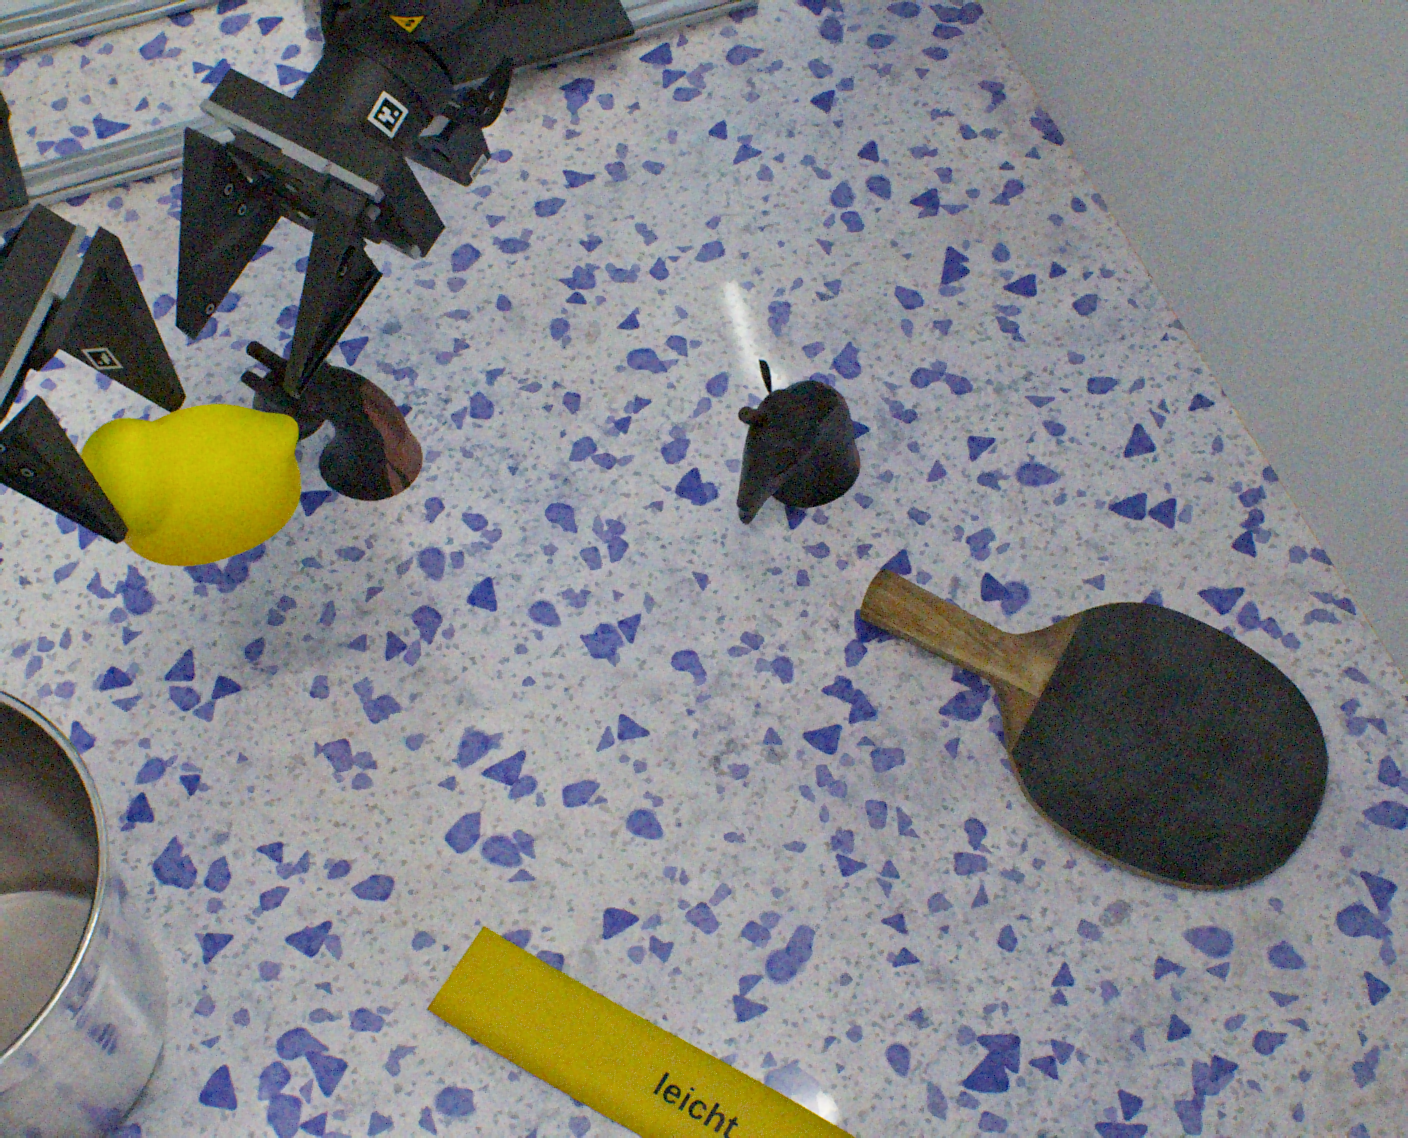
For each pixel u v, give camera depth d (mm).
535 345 1142
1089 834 966
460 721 1017
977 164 1210
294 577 1063
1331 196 941
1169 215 1114
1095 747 990
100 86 1253
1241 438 1103
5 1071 752
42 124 1236
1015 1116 908
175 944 956
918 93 1242
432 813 990
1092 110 1168
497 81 947
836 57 1259
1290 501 1081
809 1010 935
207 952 954
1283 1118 906
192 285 876
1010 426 1109
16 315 782
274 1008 939
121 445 850
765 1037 929
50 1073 791
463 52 873
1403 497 966
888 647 1036
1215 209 1058
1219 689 1010
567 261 1174
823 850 977
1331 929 953
